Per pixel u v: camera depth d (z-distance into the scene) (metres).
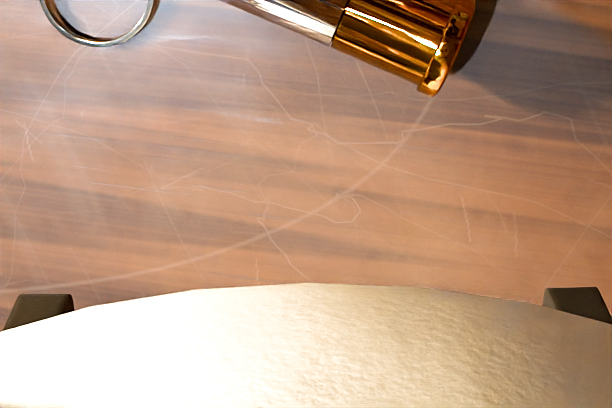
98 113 0.260
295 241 0.264
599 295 0.094
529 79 0.245
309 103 0.253
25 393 0.054
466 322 0.059
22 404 0.053
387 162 0.255
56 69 0.258
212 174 0.261
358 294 0.062
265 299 0.061
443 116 0.250
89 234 0.270
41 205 0.269
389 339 0.056
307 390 0.051
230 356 0.054
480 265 0.261
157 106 0.258
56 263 0.274
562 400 0.052
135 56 0.255
